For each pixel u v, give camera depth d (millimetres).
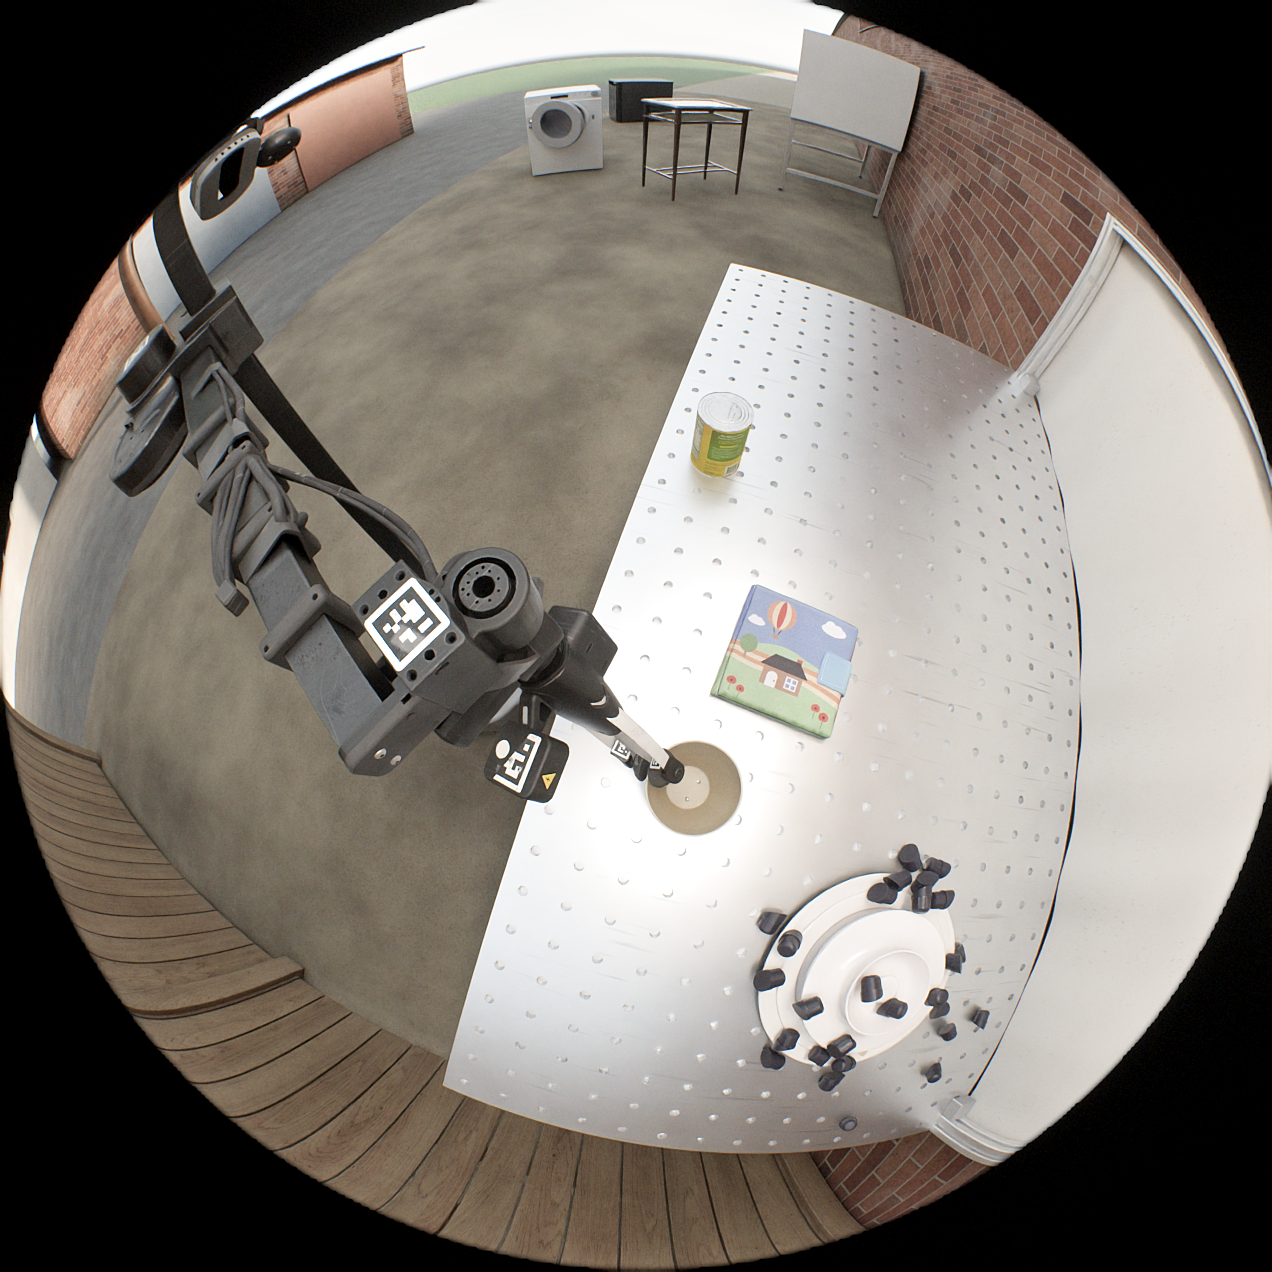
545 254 2002
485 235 2123
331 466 575
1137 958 211
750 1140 349
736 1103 377
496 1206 303
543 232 2108
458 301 1856
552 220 2172
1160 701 370
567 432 1551
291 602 194
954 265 1316
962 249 1222
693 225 2150
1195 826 222
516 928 460
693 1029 420
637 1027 421
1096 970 282
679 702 552
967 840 491
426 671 172
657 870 487
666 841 499
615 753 454
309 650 188
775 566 613
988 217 951
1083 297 505
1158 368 340
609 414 1581
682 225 2145
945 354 803
